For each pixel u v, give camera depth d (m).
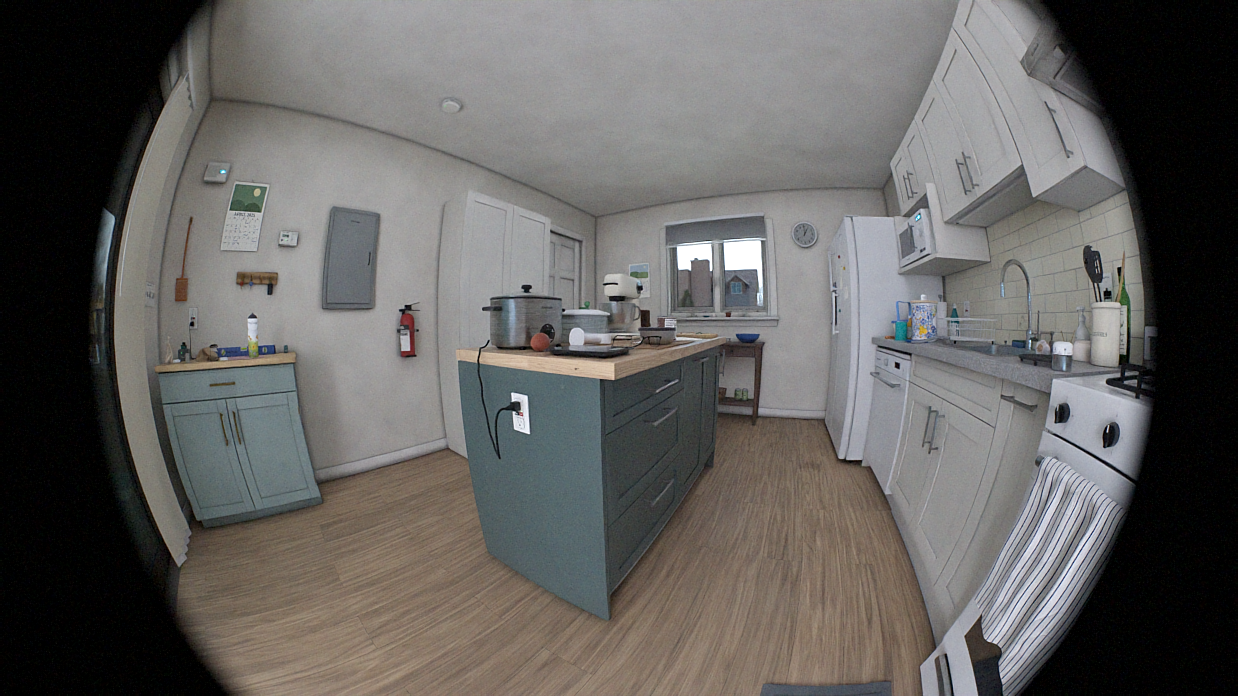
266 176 0.779
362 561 0.737
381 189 1.567
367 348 1.590
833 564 0.834
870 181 2.157
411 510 1.221
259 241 0.840
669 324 1.312
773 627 0.617
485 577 0.885
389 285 1.726
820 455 1.897
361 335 1.550
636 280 1.734
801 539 1.056
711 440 1.862
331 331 1.353
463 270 1.919
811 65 1.036
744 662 0.504
